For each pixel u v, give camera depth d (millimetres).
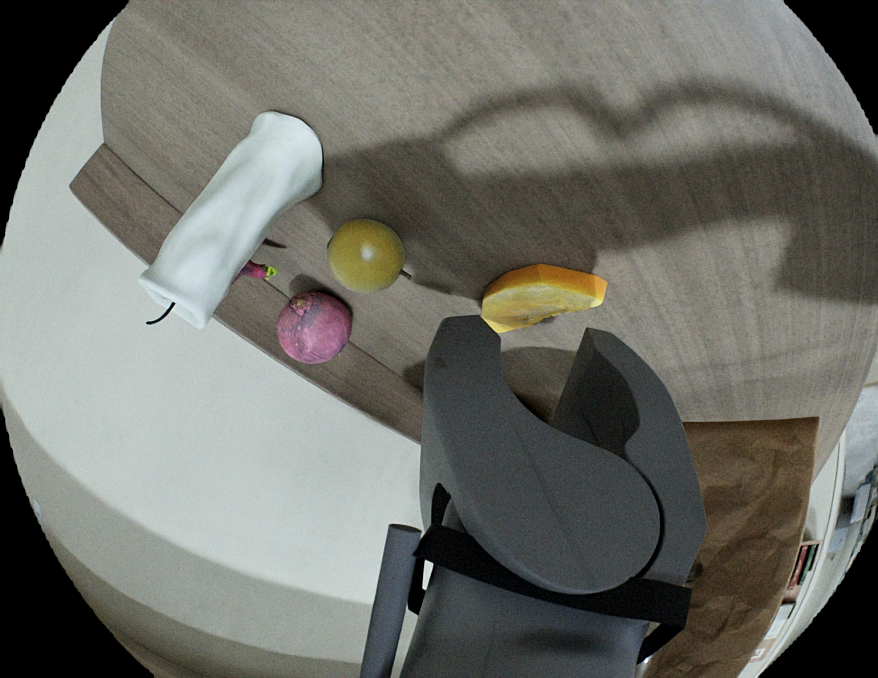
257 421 389
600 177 138
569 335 253
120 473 260
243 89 152
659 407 106
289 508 397
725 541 206
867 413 1180
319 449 437
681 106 95
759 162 94
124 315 289
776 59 56
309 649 362
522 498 79
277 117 159
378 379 484
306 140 167
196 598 282
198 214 137
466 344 132
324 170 196
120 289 286
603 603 57
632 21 77
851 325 116
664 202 133
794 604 709
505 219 182
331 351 327
